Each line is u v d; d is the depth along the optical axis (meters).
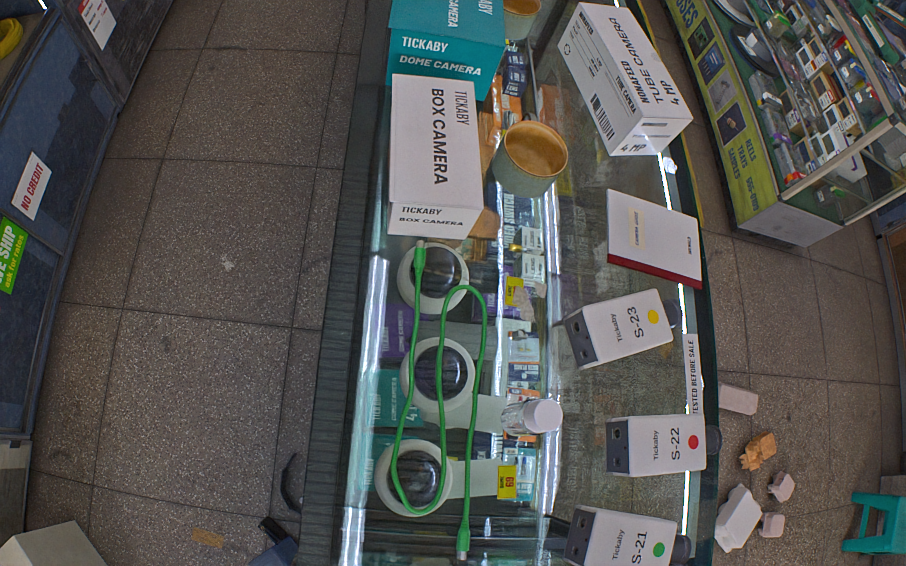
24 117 1.063
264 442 1.357
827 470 1.362
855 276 1.615
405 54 0.503
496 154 0.511
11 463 1.137
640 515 0.418
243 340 1.433
